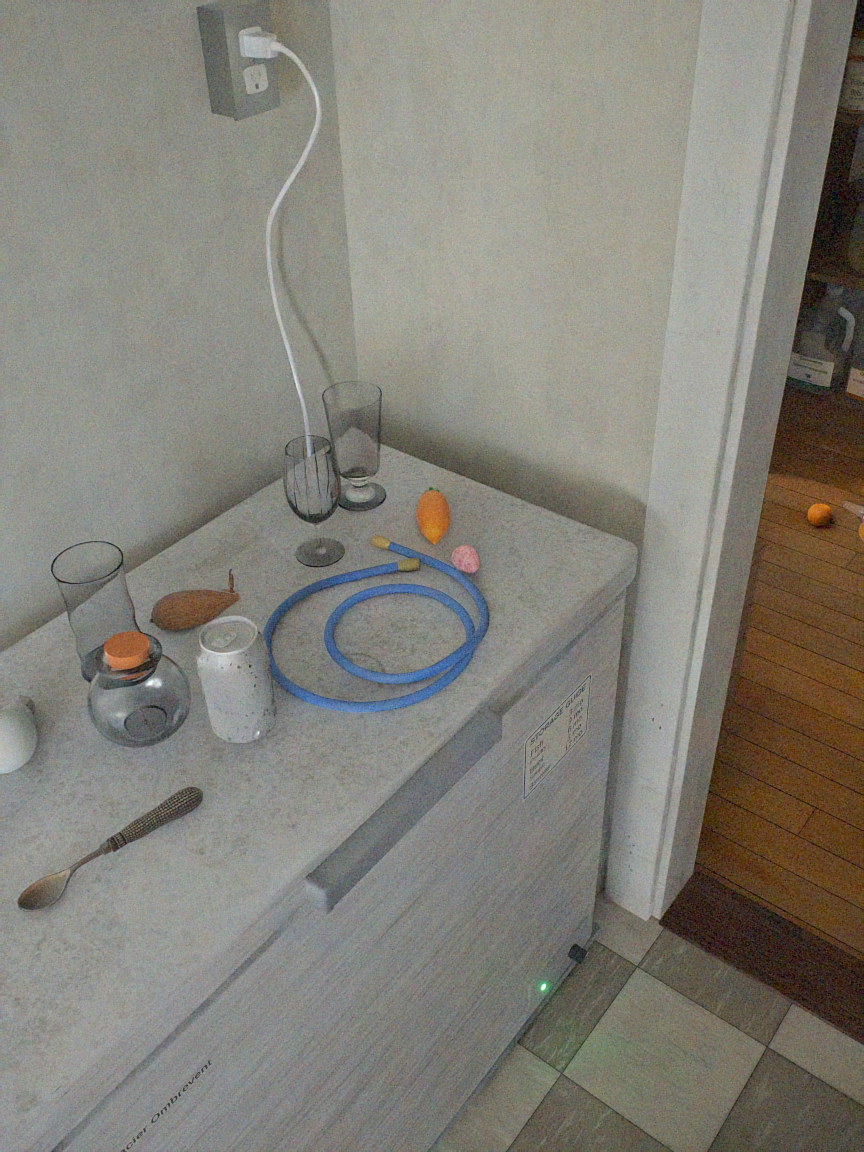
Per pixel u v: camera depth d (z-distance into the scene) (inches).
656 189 46.84
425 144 53.38
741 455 51.55
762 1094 63.77
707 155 43.91
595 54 45.52
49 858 38.05
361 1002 45.85
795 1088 63.99
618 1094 64.03
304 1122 45.70
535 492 60.58
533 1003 65.09
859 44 100.48
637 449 54.55
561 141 48.57
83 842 38.56
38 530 50.50
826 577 102.28
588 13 44.82
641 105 45.37
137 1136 35.66
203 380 55.28
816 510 107.70
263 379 58.72
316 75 53.84
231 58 47.26
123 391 51.48
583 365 54.05
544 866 58.09
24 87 42.24
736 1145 61.51
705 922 72.86
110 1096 33.96
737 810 80.57
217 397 56.49
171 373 53.42
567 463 57.99
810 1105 63.17
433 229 55.76
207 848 38.18
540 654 47.04
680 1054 65.85
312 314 59.92
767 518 110.21
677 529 54.59
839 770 83.35
